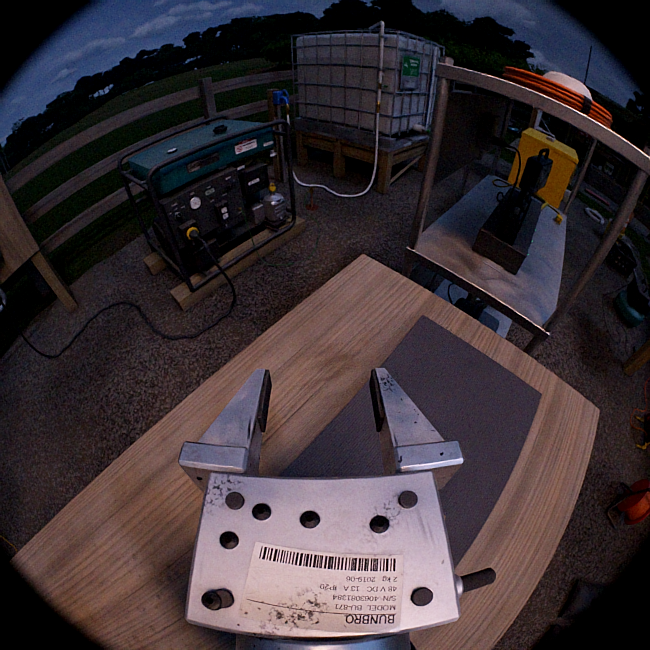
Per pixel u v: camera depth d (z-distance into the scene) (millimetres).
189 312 1680
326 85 2122
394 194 2582
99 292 1829
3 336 1550
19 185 1222
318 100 2275
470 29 34337
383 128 2101
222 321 1634
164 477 320
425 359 435
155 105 1838
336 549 65
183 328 1604
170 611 195
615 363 1349
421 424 118
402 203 2470
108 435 1164
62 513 250
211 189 1372
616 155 4080
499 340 457
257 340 465
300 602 51
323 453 350
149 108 1815
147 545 254
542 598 586
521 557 230
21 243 1106
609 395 1209
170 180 1186
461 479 316
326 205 2425
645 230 3036
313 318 492
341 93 2100
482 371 417
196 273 1757
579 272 1959
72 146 1463
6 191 847
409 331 469
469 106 528
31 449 1013
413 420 120
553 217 875
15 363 1384
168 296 1771
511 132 5806
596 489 873
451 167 645
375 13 35961
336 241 2085
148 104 1780
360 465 339
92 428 1175
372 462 341
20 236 1079
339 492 80
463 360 431
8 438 1009
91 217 1997
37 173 1319
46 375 1350
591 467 962
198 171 1278
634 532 596
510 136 5348
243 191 1624
